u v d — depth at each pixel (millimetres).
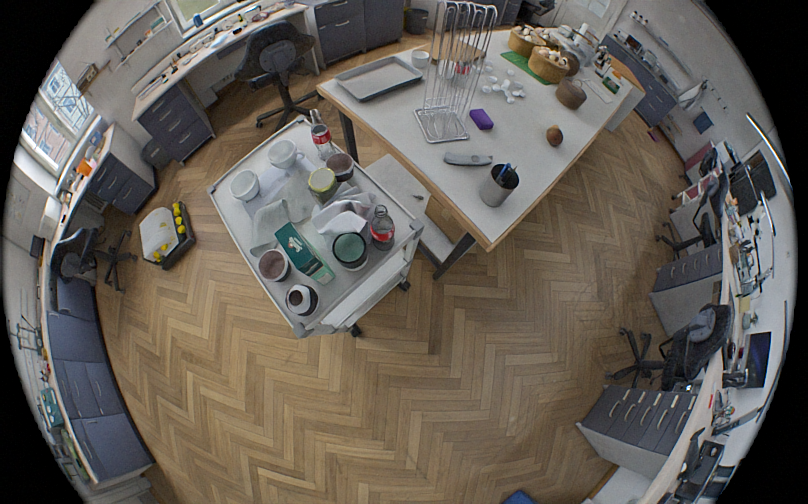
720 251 702
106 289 1273
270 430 1153
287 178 644
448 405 1256
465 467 1135
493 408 1251
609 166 1841
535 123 756
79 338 739
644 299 1466
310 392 1245
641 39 1409
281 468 1076
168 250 1315
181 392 1146
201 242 1462
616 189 1762
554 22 2587
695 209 1323
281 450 1118
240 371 1245
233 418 1147
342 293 564
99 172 832
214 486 935
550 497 1013
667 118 2023
